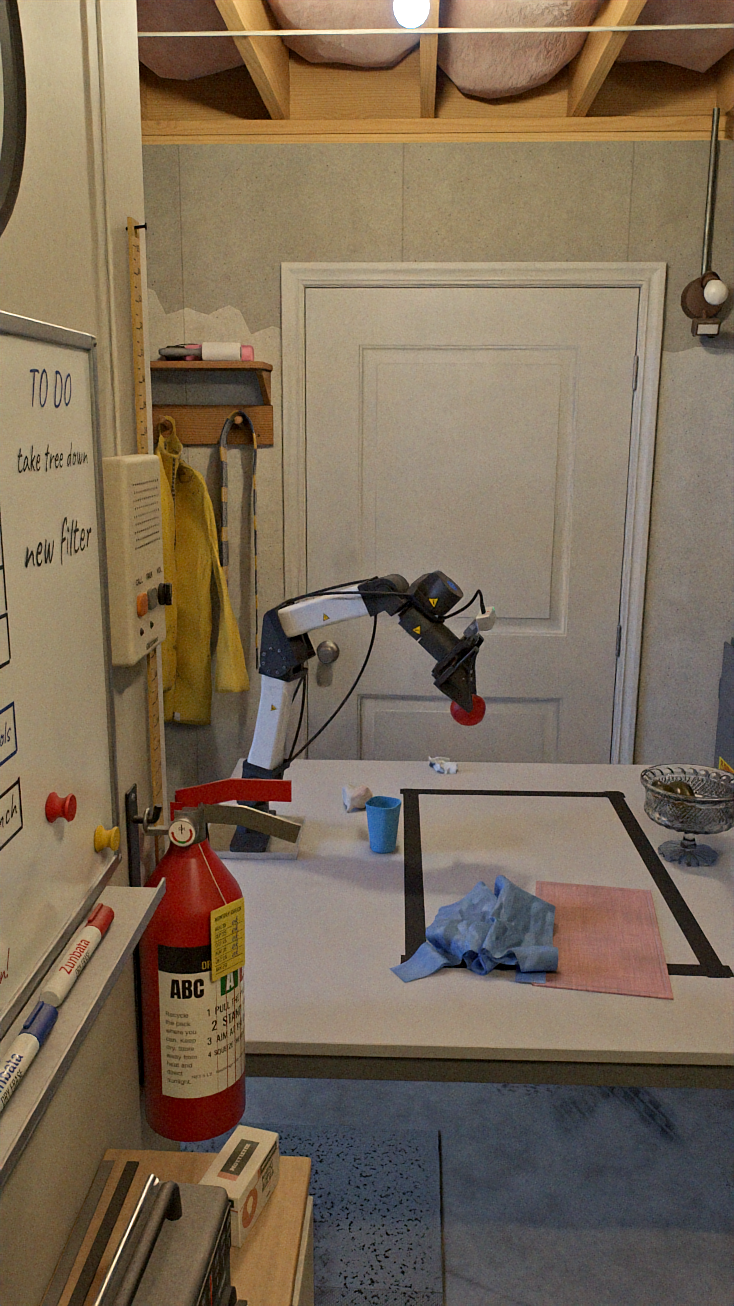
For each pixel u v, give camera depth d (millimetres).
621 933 1690
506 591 2980
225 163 2762
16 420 699
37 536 741
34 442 732
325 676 3064
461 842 2063
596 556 2942
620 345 2811
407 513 2946
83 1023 685
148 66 2635
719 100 2774
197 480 2782
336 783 2396
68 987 729
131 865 1034
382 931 1700
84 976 760
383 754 3111
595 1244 2036
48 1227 824
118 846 899
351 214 2774
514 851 2021
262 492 2952
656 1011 1473
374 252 2792
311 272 2801
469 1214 2111
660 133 2743
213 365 2710
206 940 1013
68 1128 868
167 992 1022
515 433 2880
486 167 2730
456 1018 1452
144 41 2487
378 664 3047
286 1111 2423
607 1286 1937
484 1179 2209
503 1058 1391
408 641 3026
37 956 756
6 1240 738
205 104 2882
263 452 2927
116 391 944
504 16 2223
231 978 1043
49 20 779
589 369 2829
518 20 2247
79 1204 901
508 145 2715
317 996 1506
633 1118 2406
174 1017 1027
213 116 2888
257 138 2800
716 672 2997
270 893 1834
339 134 2787
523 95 2833
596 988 1525
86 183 871
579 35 2438
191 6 2279
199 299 2844
